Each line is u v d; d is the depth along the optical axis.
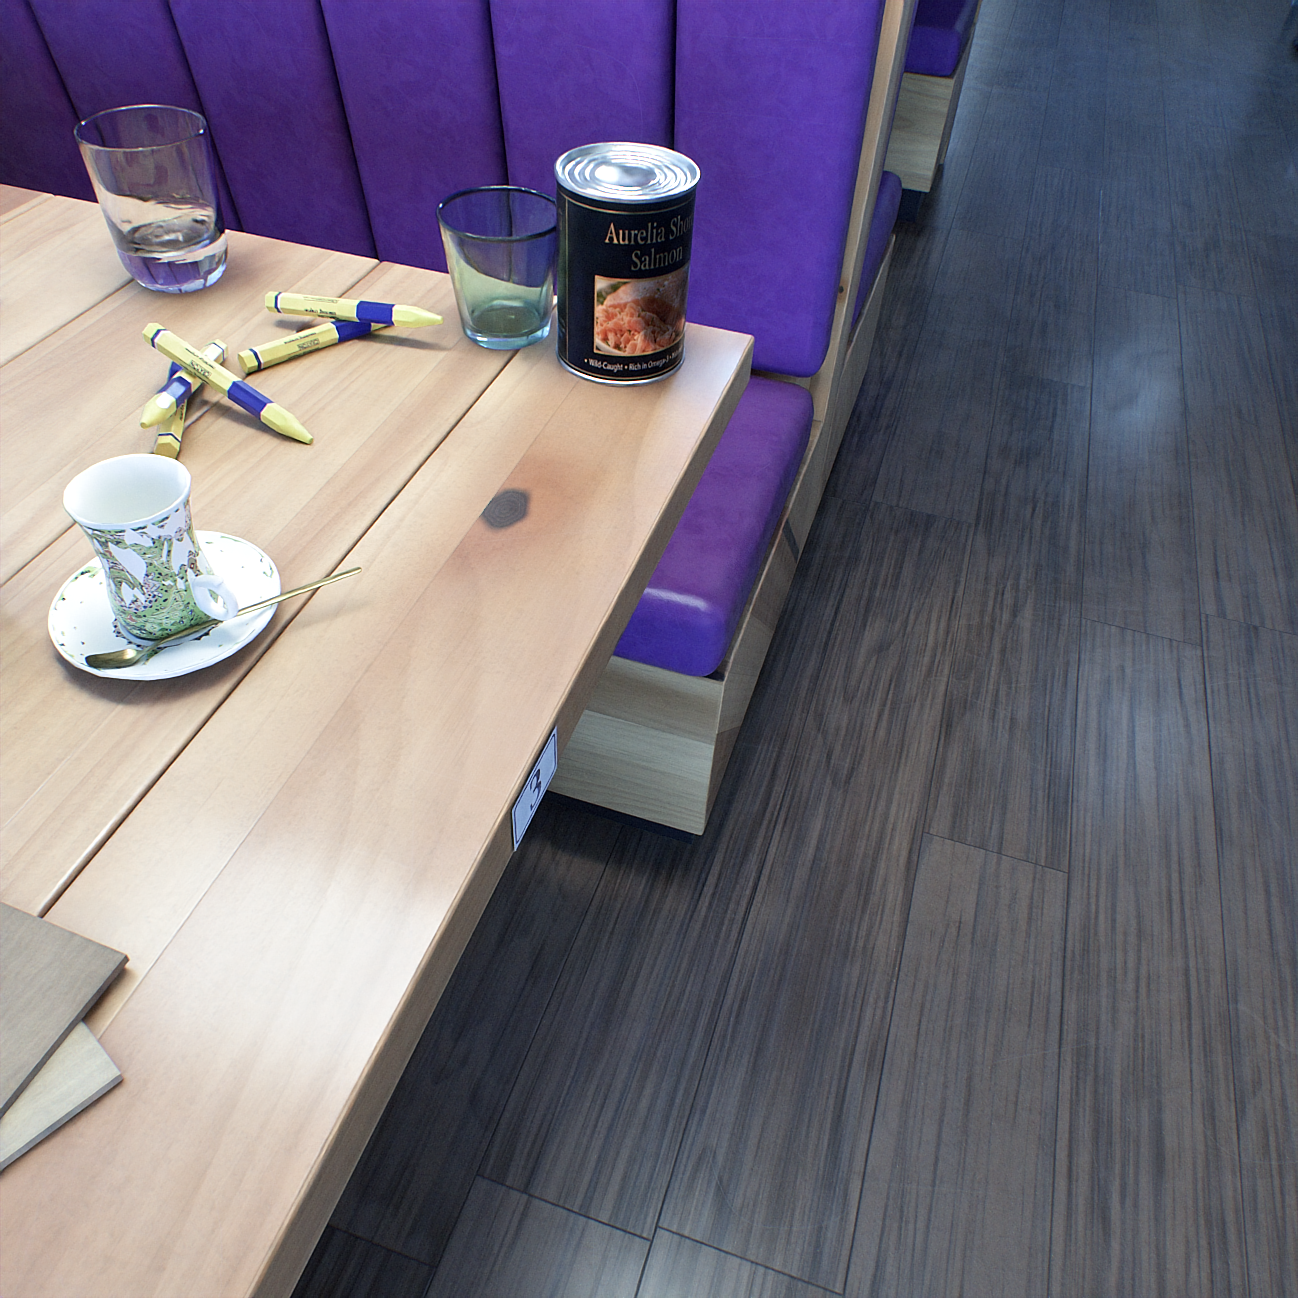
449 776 0.452
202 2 1.124
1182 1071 1.149
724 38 0.983
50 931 0.383
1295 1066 1.158
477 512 0.581
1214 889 1.317
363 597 0.528
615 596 0.538
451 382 0.674
